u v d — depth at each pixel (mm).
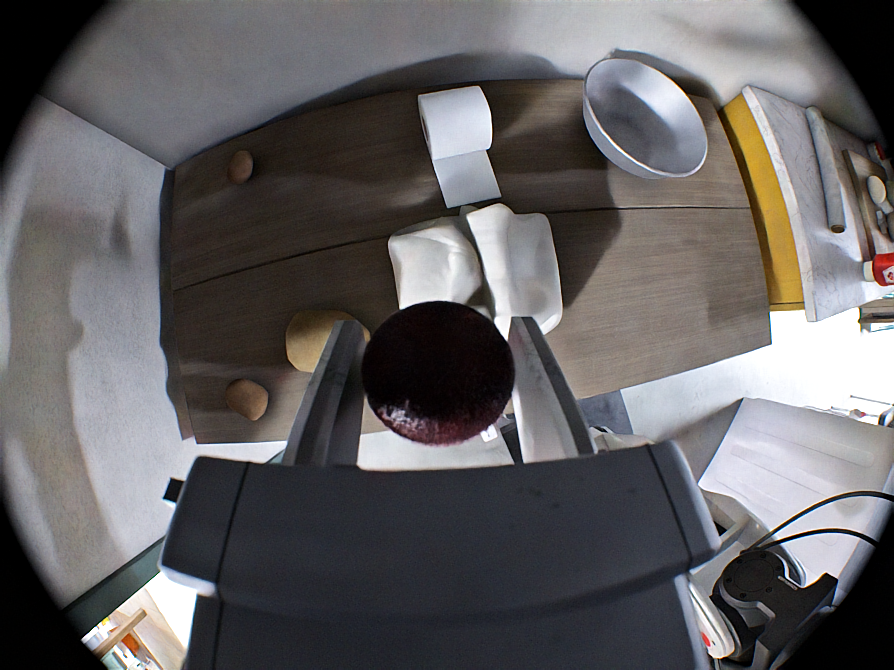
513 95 391
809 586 146
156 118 289
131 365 330
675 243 392
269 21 224
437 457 1199
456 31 306
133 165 325
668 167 361
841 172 327
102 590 157
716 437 1193
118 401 294
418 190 393
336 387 77
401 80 392
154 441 346
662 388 1193
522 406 94
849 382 1185
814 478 622
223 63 258
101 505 218
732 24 214
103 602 149
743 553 272
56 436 182
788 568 201
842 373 1185
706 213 391
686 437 1194
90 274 262
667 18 246
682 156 348
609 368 394
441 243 319
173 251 396
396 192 393
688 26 249
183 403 430
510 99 391
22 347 152
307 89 364
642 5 235
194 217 395
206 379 397
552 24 294
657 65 352
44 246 182
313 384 77
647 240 392
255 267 396
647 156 389
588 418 1025
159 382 383
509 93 391
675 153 359
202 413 398
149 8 128
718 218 391
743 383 1190
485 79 413
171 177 423
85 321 253
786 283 399
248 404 356
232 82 297
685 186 391
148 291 378
